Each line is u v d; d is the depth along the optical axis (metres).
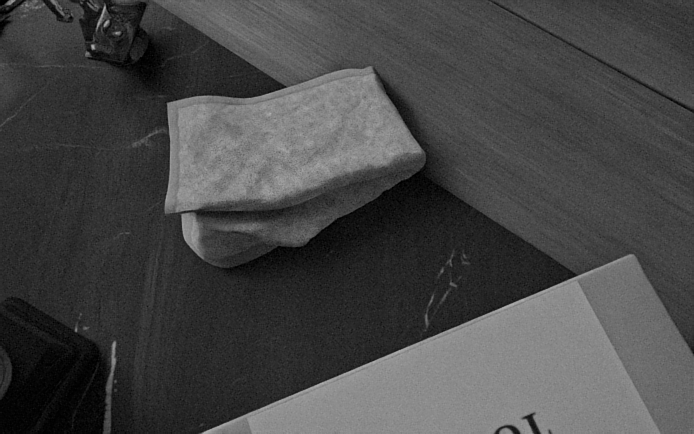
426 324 0.387
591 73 0.444
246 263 0.405
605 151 0.423
